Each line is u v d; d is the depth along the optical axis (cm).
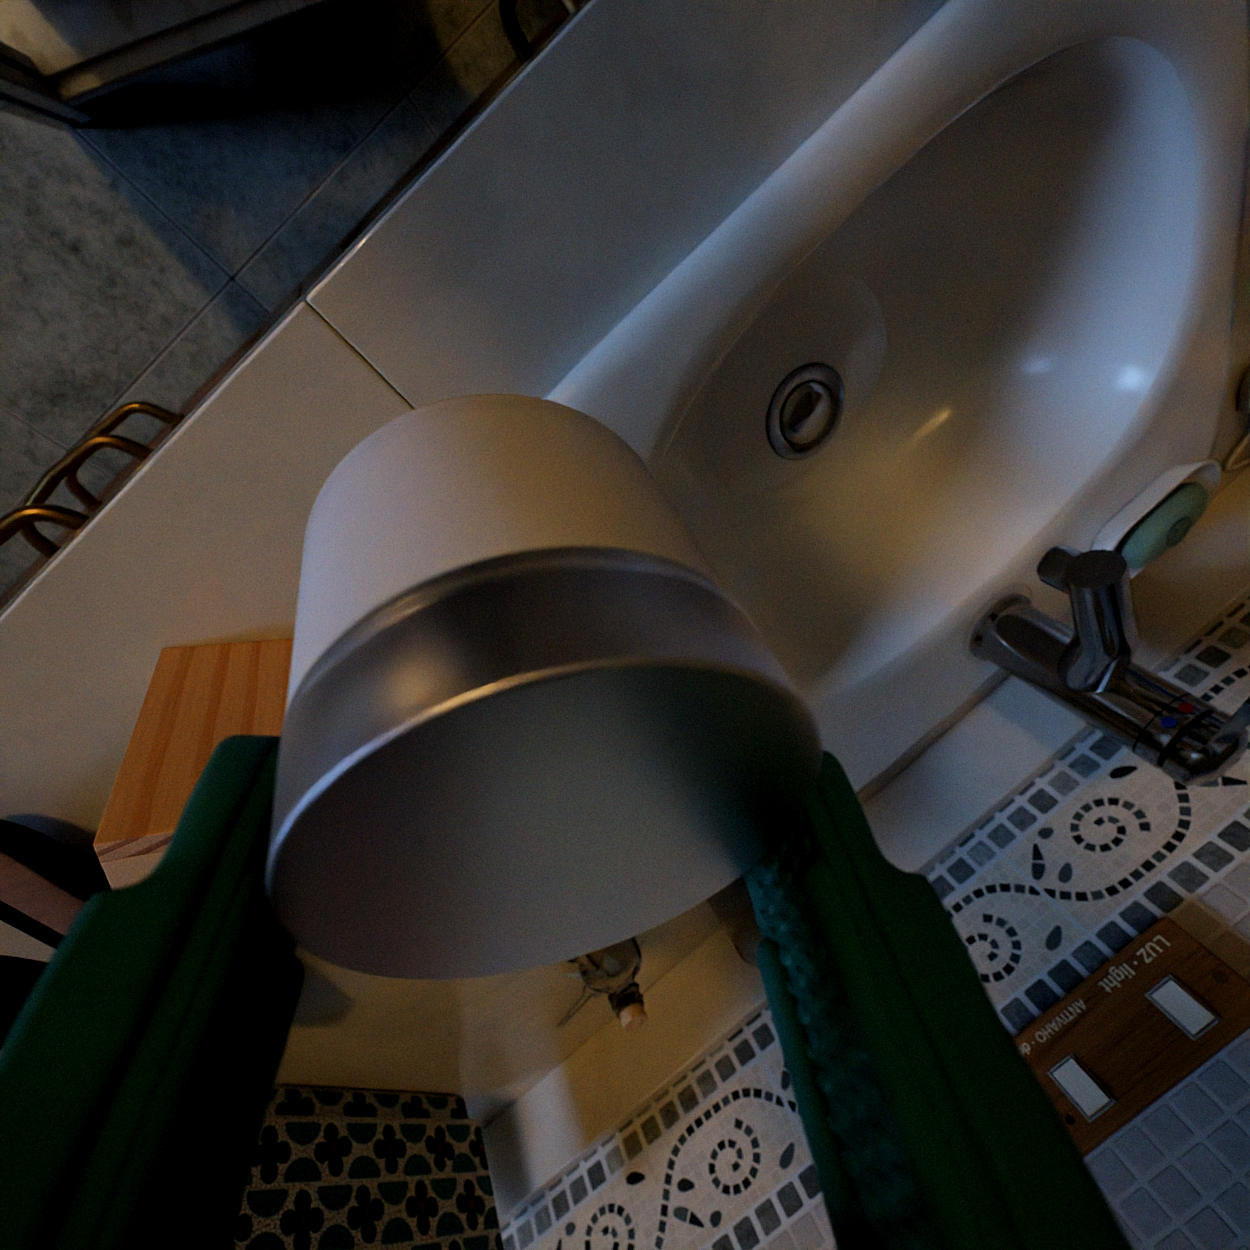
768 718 7.1
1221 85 28.1
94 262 78.1
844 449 47.0
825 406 44.1
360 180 84.3
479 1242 42.9
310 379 21.4
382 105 81.3
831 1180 7.5
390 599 6.6
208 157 77.4
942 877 48.8
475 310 22.4
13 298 76.9
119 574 22.1
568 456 8.7
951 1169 5.9
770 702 6.9
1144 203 33.0
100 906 6.3
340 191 84.0
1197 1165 34.1
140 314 82.3
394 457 8.8
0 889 24.3
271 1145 37.3
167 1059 5.5
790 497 47.2
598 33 19.7
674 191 22.9
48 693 23.2
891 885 8.2
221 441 21.3
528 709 5.7
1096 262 36.8
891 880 8.3
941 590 42.6
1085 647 33.3
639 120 21.3
